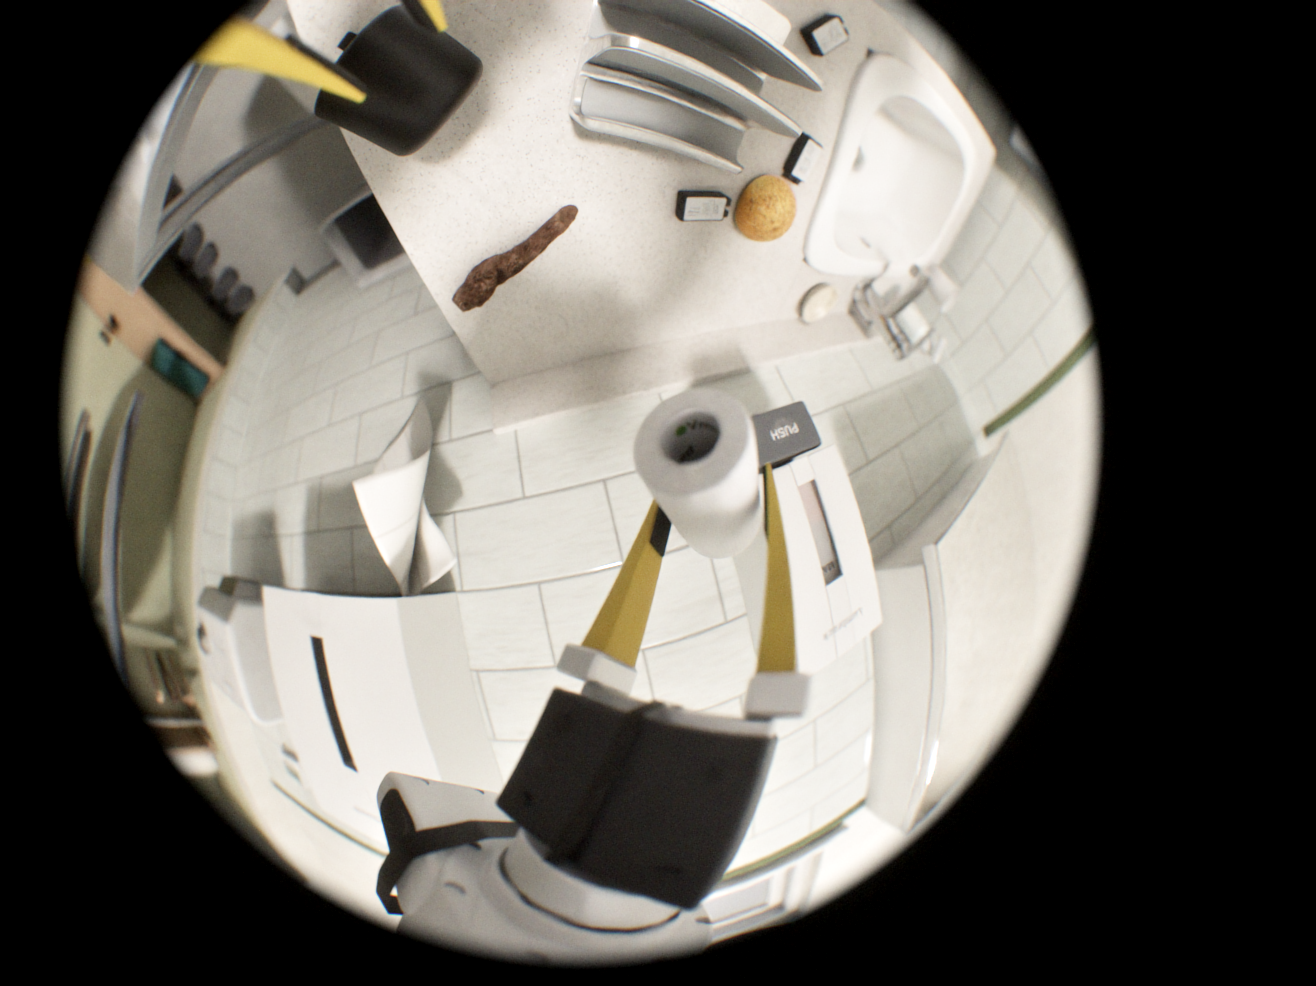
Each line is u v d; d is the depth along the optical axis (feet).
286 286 2.286
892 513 0.871
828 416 1.128
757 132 0.503
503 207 0.664
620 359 1.318
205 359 1.431
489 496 1.180
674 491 0.289
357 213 1.800
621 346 1.313
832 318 1.302
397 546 0.831
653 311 1.150
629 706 0.222
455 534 1.125
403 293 1.890
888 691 0.442
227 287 1.807
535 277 0.901
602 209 0.729
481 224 0.691
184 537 0.918
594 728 0.185
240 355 1.754
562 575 1.022
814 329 1.280
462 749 0.576
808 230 0.806
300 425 1.520
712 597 0.916
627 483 1.140
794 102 0.384
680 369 1.262
